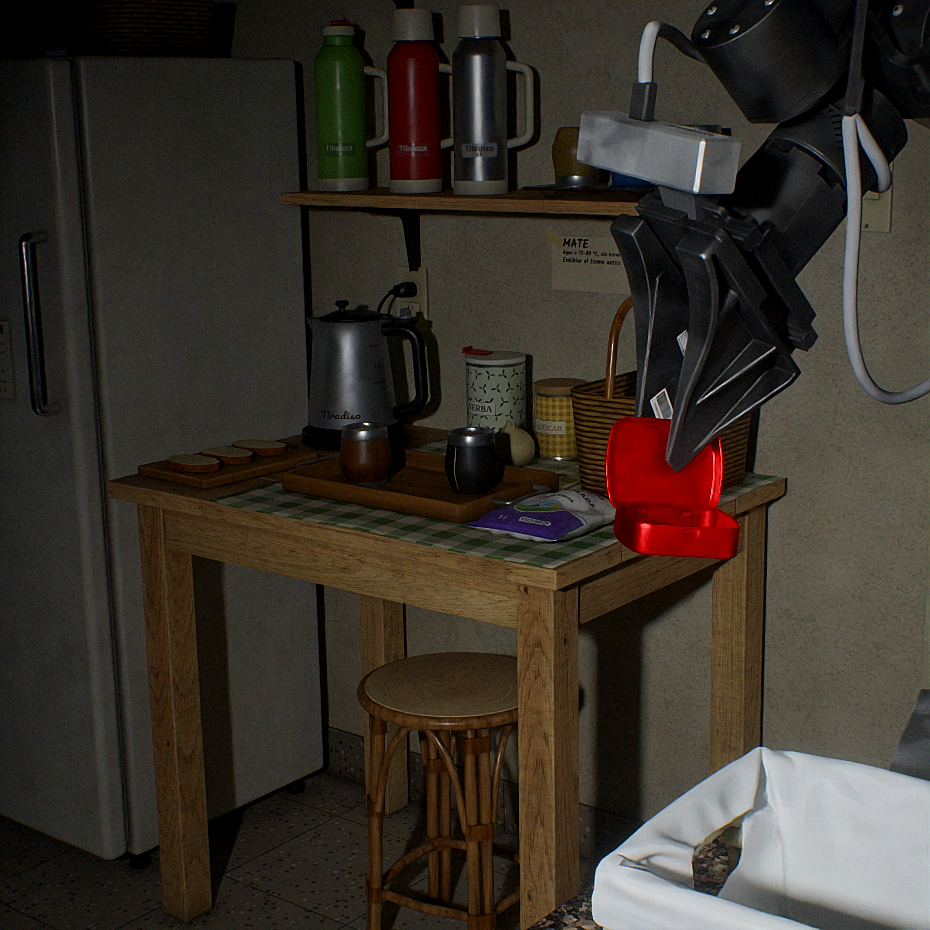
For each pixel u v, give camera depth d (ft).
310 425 9.085
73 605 8.833
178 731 8.574
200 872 8.838
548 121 8.712
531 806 7.062
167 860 8.809
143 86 8.584
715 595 8.261
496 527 6.912
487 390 8.725
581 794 9.458
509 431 8.369
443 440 9.153
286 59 9.409
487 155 8.433
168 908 8.887
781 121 2.583
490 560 6.797
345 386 8.907
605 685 9.193
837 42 2.581
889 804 2.425
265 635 9.855
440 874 8.947
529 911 7.188
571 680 6.963
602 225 8.620
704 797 2.395
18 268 8.574
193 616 8.554
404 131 8.691
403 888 9.150
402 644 9.982
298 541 7.701
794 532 8.239
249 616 9.725
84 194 8.432
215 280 9.165
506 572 6.754
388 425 9.041
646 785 9.144
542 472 7.912
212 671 9.538
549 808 6.999
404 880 9.245
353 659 10.453
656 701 8.989
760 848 2.491
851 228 2.631
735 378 2.621
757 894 2.491
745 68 2.526
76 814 9.194
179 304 8.975
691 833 2.329
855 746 8.250
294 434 9.833
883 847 2.430
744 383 2.672
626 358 8.683
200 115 8.922
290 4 9.725
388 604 9.825
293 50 9.780
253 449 8.604
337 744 10.643
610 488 2.683
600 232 8.636
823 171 2.633
